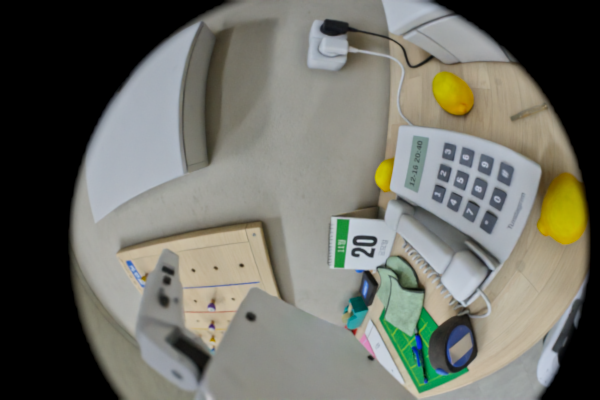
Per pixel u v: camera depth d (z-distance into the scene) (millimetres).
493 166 81
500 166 72
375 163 304
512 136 55
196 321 393
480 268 104
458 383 127
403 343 289
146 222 208
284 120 216
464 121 107
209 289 334
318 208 332
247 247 302
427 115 159
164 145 107
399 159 194
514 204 70
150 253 223
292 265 401
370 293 413
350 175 308
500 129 66
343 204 342
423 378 208
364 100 221
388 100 225
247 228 282
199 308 362
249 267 331
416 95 158
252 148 229
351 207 351
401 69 153
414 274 256
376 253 334
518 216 69
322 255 408
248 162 241
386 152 287
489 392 330
